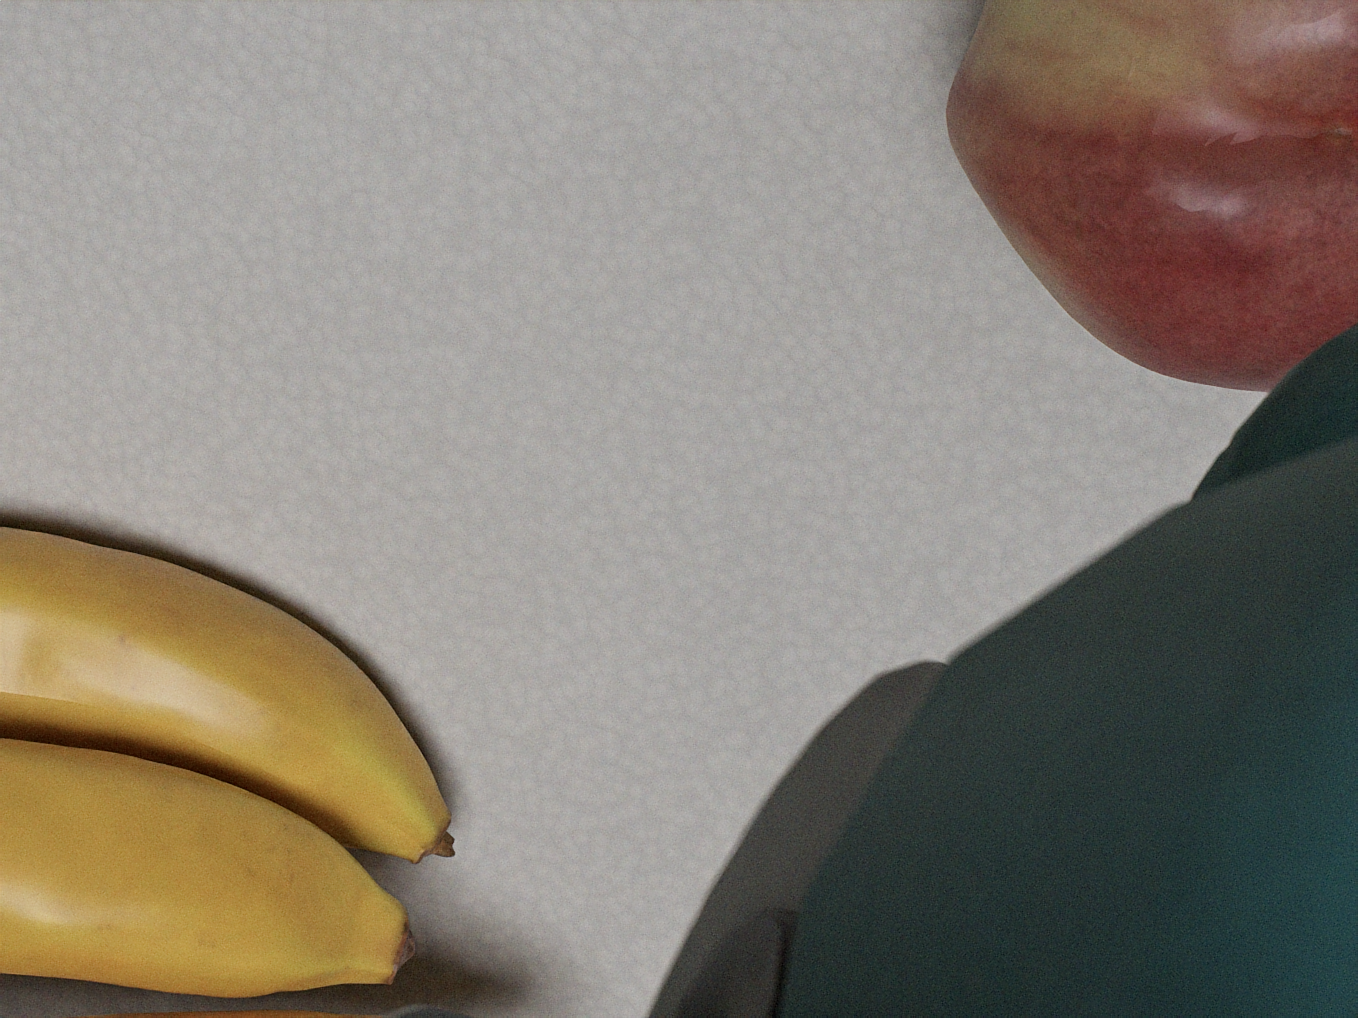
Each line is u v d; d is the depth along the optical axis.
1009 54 0.495
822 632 0.593
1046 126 0.487
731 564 0.590
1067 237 0.487
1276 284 0.477
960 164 0.511
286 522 0.601
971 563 0.583
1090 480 0.574
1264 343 0.484
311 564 0.603
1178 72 0.474
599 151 0.565
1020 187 0.490
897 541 0.584
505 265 0.576
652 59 0.558
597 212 0.569
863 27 0.550
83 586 0.584
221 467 0.599
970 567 0.584
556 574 0.596
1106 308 0.491
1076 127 0.483
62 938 0.560
